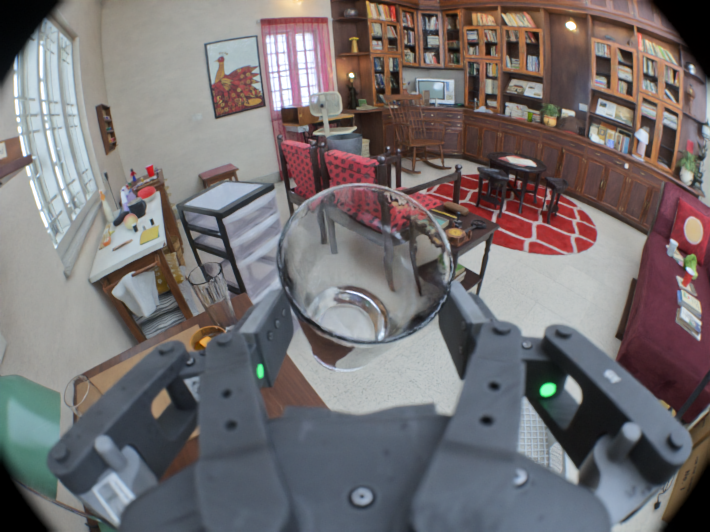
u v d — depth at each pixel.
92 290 0.913
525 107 3.291
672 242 1.189
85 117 1.201
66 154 0.975
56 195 0.804
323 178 1.819
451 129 4.019
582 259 2.004
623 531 0.439
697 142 1.331
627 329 1.138
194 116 2.739
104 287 0.919
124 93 2.069
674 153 1.637
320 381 1.375
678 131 1.456
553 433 0.060
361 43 3.366
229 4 2.194
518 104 3.378
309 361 1.478
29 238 0.465
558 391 0.067
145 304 1.030
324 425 0.051
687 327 0.747
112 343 0.931
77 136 1.191
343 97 3.774
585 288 1.722
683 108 1.312
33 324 0.401
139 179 2.429
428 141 3.590
